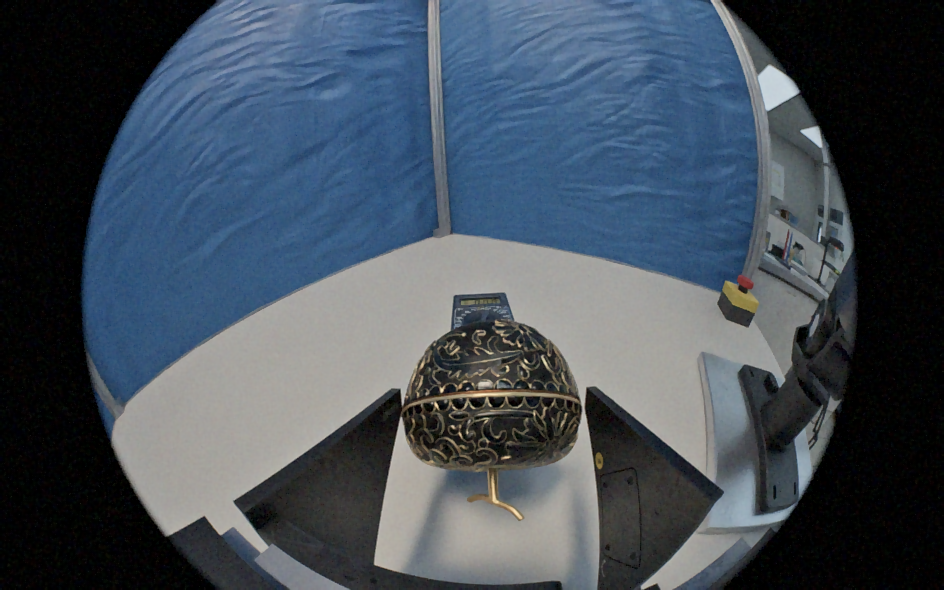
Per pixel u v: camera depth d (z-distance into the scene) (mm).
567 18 204
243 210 262
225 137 167
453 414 61
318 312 323
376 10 219
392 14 258
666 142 266
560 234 523
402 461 130
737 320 201
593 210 444
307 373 203
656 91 215
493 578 53
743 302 186
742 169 160
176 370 142
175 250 149
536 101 391
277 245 348
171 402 89
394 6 238
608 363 202
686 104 186
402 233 617
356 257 516
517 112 433
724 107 118
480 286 377
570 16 195
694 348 190
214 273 237
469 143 551
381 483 59
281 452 114
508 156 509
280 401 163
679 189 297
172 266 148
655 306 286
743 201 189
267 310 336
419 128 537
